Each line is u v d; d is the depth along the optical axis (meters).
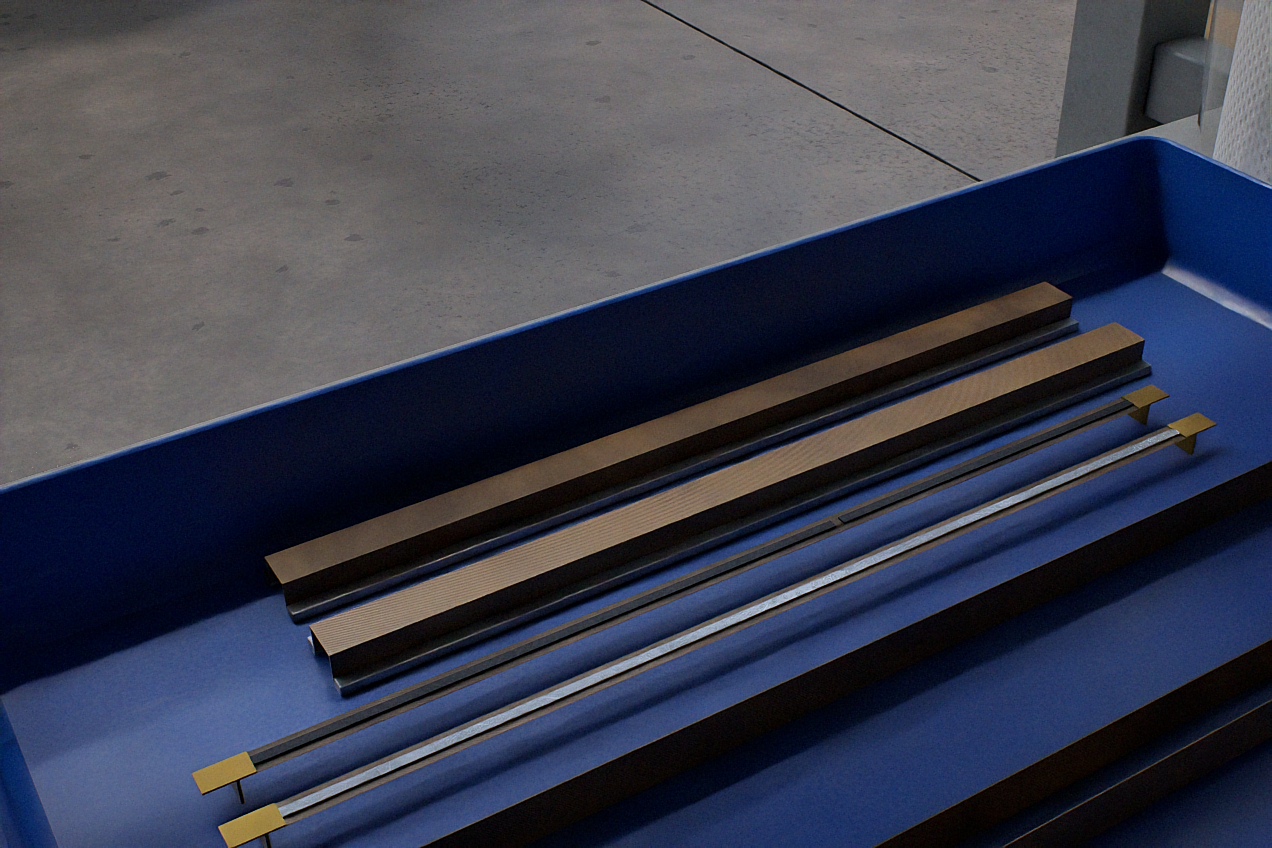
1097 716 0.410
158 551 0.454
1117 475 0.498
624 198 1.087
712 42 1.332
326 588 0.452
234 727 0.412
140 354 0.925
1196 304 0.586
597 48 1.325
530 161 1.140
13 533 0.429
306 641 0.439
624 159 1.140
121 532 0.446
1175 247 0.606
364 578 0.456
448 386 0.483
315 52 1.328
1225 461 0.503
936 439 0.510
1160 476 0.497
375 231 1.052
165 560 0.456
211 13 1.413
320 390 0.461
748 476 0.481
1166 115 0.826
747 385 0.543
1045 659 0.428
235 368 0.910
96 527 0.441
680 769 0.395
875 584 0.456
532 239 1.038
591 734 0.408
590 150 1.154
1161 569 0.459
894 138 1.162
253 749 0.405
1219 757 0.392
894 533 0.475
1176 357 0.555
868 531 0.476
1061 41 1.320
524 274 0.999
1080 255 0.609
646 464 0.496
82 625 0.446
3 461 0.836
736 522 0.475
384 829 0.382
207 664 0.432
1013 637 0.436
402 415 0.479
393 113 1.217
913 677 0.423
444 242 1.037
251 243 1.040
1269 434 0.515
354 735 0.409
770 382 0.525
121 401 0.883
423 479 0.492
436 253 1.024
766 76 1.267
